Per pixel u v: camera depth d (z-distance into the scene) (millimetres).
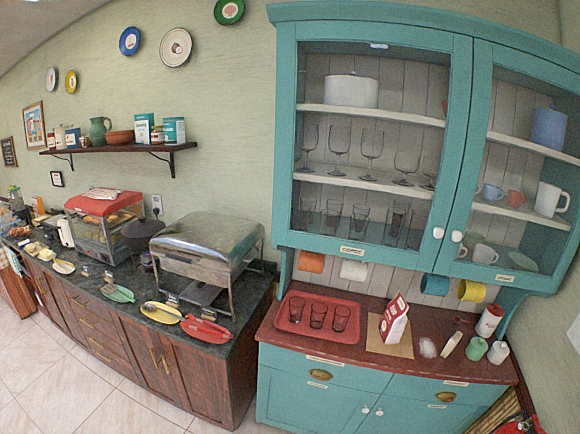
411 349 820
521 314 713
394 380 796
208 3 930
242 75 1026
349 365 847
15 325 1799
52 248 1469
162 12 1018
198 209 1392
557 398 362
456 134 527
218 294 1089
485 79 436
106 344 1332
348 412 970
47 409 1181
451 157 555
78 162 1681
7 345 1568
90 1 1014
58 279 1282
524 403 495
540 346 540
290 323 997
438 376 700
